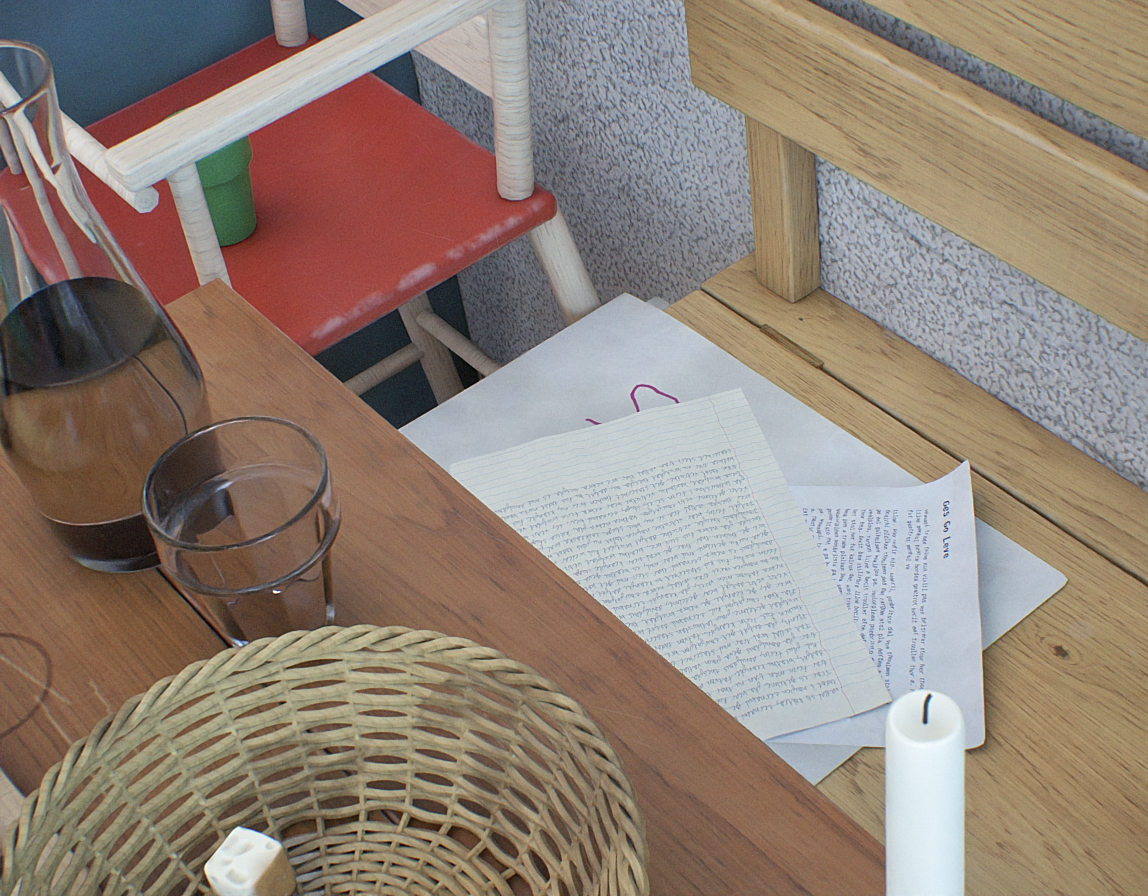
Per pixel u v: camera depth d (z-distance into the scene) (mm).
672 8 1424
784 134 1298
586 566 1270
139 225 1437
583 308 1480
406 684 778
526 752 759
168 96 1558
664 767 793
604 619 854
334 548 905
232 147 1347
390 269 1363
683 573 1257
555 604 864
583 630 851
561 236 1436
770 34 1253
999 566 1232
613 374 1406
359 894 761
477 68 1370
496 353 2008
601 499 1315
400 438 954
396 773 788
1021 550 1240
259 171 1468
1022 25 1063
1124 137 1120
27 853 725
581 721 727
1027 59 1073
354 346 1941
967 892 1069
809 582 1239
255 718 781
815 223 1408
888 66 1174
